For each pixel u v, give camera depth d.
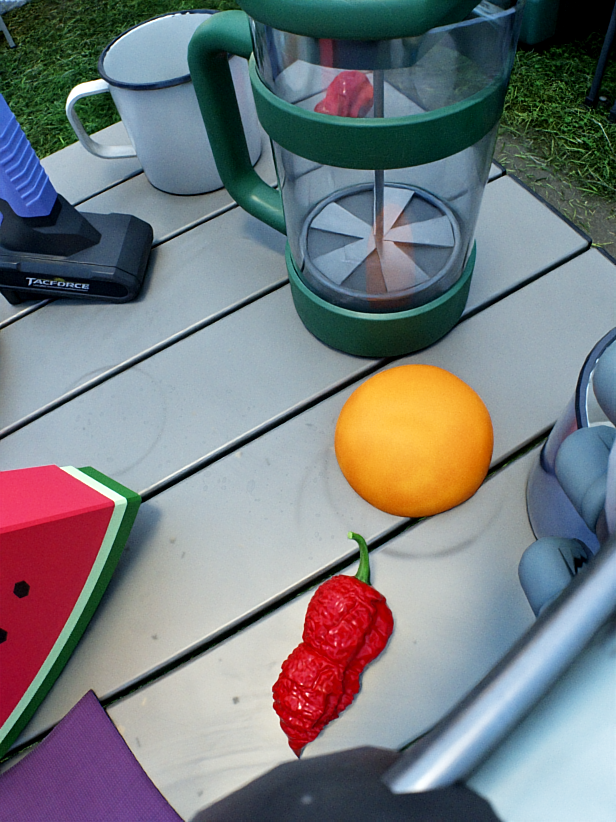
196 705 0.216
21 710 0.207
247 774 0.201
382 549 0.237
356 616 0.196
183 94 0.294
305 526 0.246
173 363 0.296
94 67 1.752
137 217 0.323
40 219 0.281
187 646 0.227
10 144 0.244
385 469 0.229
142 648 0.229
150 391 0.289
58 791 0.203
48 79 1.816
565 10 1.466
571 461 0.091
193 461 0.267
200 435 0.273
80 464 0.273
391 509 0.239
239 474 0.261
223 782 0.201
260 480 0.259
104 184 0.375
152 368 0.296
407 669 0.214
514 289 0.298
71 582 0.206
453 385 0.239
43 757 0.210
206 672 0.221
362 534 0.242
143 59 0.341
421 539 0.237
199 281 0.321
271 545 0.244
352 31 0.141
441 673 0.211
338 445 0.247
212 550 0.246
